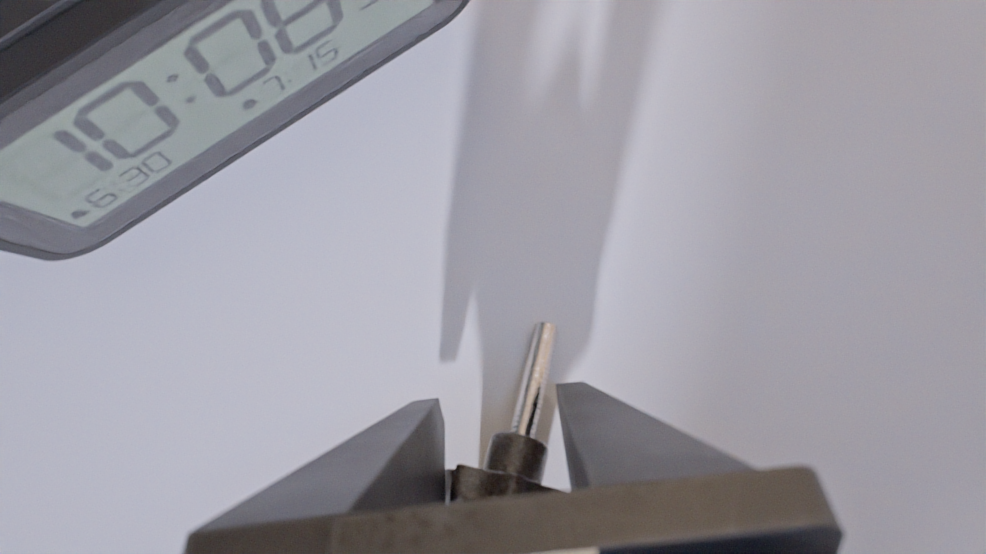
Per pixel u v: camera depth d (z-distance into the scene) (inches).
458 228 7.77
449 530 3.07
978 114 7.63
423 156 7.88
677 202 7.68
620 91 7.86
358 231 7.82
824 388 7.38
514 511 3.09
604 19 7.96
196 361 7.74
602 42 7.93
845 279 7.50
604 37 7.94
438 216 7.79
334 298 7.74
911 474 7.24
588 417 5.07
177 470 7.61
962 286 7.43
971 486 7.20
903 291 7.46
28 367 7.82
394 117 7.95
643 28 7.93
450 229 7.77
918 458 7.26
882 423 7.32
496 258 7.71
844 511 7.23
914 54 7.74
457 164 7.85
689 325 7.53
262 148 7.98
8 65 5.17
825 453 7.31
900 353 7.39
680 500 3.03
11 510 7.65
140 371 7.75
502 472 6.40
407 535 3.07
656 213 7.68
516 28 8.00
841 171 7.64
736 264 7.58
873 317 7.44
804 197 7.62
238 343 7.74
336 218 7.84
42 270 7.94
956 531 7.16
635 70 7.87
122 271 7.89
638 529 2.96
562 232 7.71
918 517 7.19
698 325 7.52
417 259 7.75
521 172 7.80
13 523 7.63
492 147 7.85
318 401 7.62
